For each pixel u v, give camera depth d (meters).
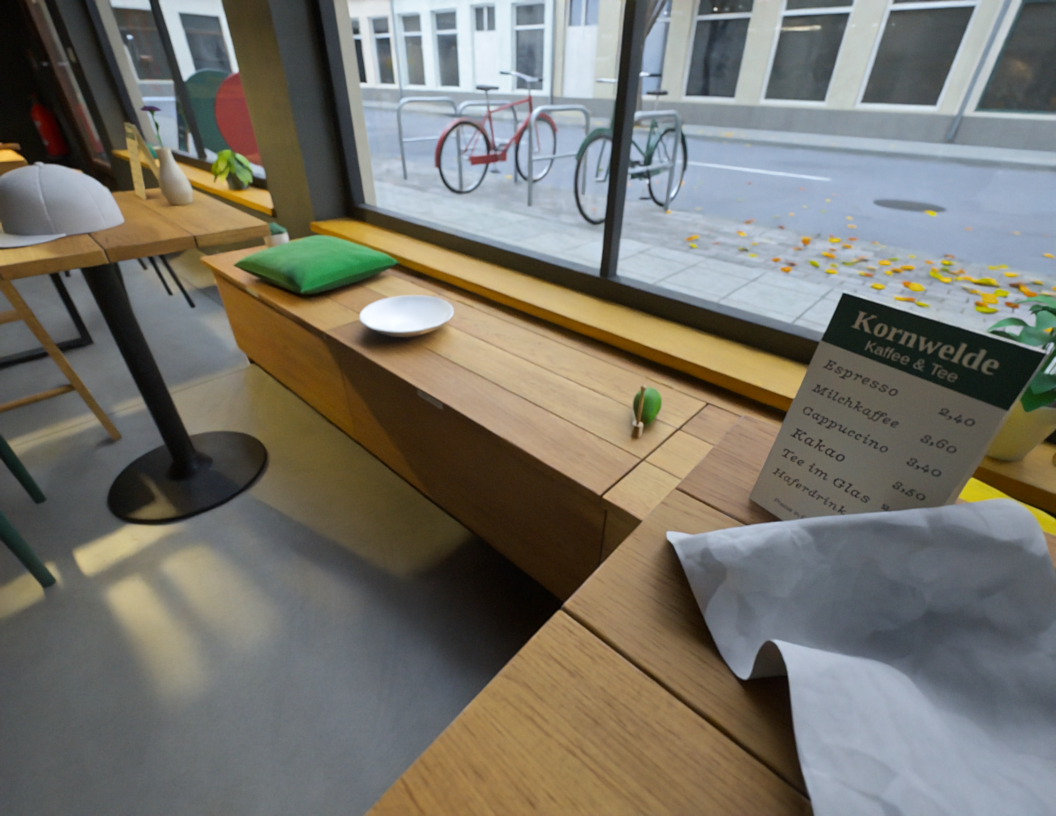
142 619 1.100
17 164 1.736
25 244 0.925
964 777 0.227
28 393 1.854
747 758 0.246
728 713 0.264
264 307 1.626
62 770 0.861
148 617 1.104
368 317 1.308
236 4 1.826
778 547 0.287
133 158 1.275
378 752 0.893
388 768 0.873
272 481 1.481
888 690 0.248
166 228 1.052
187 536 1.299
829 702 0.238
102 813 0.812
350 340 1.273
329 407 1.584
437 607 1.140
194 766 0.869
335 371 1.433
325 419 1.752
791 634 0.293
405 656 1.042
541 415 1.006
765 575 0.289
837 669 0.250
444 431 1.136
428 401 1.081
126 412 1.764
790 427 0.366
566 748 0.249
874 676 0.253
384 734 0.918
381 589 1.177
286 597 1.154
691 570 0.296
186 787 0.844
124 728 0.917
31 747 0.889
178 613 1.114
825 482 0.352
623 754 0.247
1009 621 0.271
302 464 1.548
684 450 0.919
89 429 1.676
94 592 1.155
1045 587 0.265
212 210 1.198
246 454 1.553
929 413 0.299
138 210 1.182
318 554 1.259
